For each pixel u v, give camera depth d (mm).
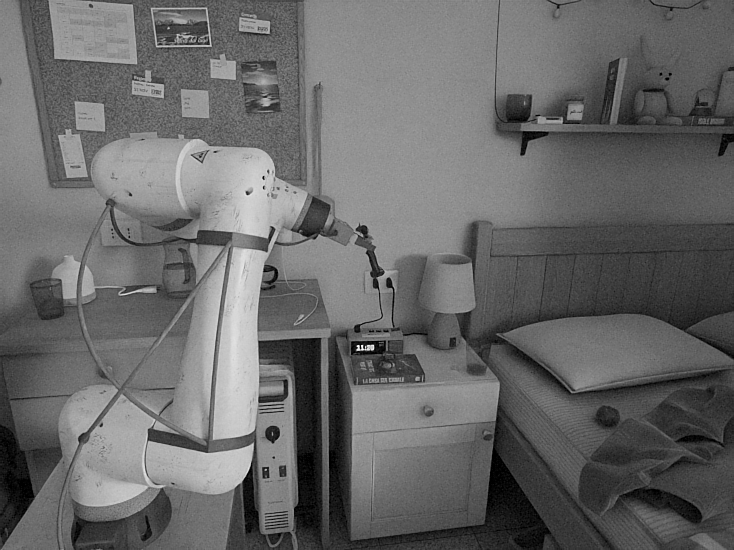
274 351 1610
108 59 1390
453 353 1640
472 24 1536
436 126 1609
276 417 1390
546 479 1301
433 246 1730
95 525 768
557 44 1596
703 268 1890
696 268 1885
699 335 1739
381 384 1442
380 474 1502
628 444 1140
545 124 1492
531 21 1562
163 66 1420
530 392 1479
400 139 1603
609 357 1439
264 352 1605
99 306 1416
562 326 1616
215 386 692
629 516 1035
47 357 1221
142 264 1584
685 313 1938
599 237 1770
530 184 1721
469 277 1582
